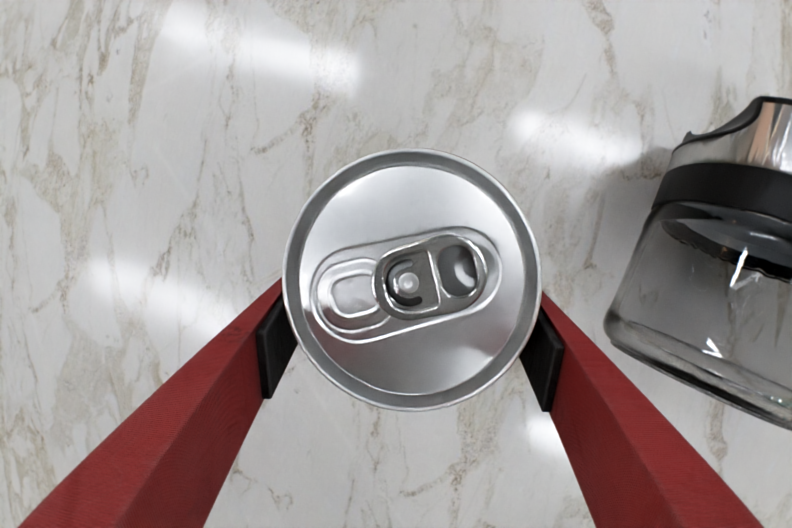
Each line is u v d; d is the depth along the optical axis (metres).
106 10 0.234
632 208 0.217
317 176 0.231
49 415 0.261
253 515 0.252
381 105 0.224
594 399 0.066
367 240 0.085
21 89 0.243
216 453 0.063
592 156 0.217
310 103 0.228
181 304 0.244
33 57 0.241
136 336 0.249
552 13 0.212
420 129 0.224
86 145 0.242
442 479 0.239
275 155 0.232
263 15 0.226
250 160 0.233
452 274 0.084
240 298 0.240
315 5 0.223
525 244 0.084
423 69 0.221
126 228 0.243
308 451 0.244
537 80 0.216
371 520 0.245
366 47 0.222
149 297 0.246
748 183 0.135
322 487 0.246
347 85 0.225
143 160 0.239
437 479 0.239
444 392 0.088
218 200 0.237
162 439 0.051
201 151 0.235
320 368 0.087
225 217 0.237
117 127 0.239
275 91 0.229
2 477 0.272
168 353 0.247
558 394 0.082
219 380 0.064
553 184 0.220
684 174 0.161
